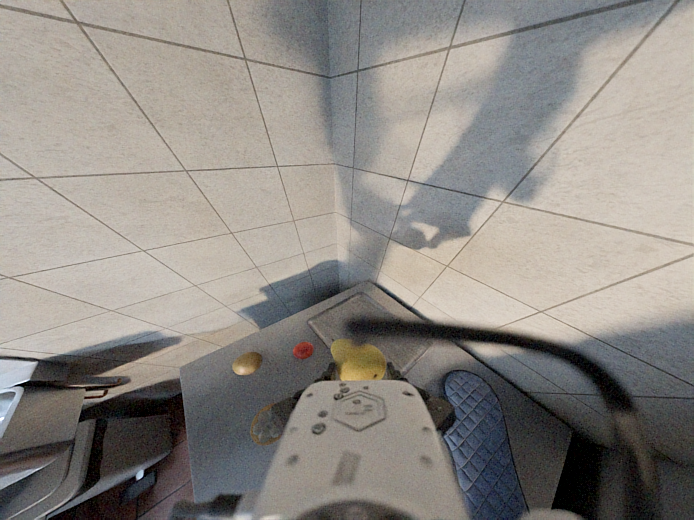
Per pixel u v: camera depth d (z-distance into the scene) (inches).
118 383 26.18
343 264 35.93
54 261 13.87
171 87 11.13
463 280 16.15
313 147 18.30
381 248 23.01
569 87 7.16
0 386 16.55
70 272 14.88
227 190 16.85
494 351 18.06
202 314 26.76
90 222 13.42
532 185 9.48
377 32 10.89
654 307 8.63
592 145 7.49
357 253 28.77
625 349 10.30
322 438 3.79
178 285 21.15
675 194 6.74
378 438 3.73
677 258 7.44
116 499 29.00
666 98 5.97
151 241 16.45
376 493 2.50
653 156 6.66
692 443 10.36
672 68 5.67
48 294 15.12
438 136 11.48
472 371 18.72
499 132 9.33
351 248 29.39
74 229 13.23
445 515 2.52
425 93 10.76
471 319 18.02
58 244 13.33
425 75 10.31
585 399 13.70
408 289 23.50
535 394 17.12
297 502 2.70
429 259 17.84
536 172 9.12
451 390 16.45
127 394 30.70
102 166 11.86
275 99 14.13
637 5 5.56
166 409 38.39
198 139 13.39
